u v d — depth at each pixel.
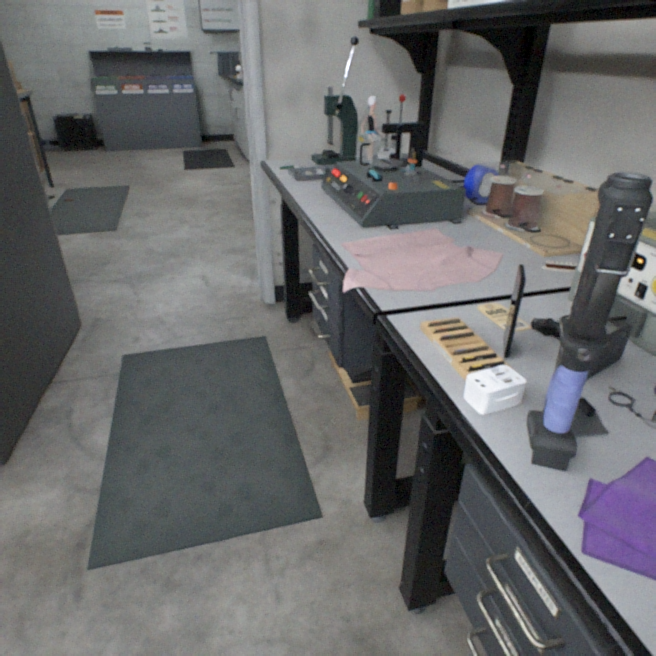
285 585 1.291
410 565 1.143
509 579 0.648
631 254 0.465
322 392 2.010
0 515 1.480
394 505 1.440
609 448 0.639
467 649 1.155
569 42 1.553
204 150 6.611
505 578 0.654
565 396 0.566
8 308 1.761
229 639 1.173
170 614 1.224
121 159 6.096
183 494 1.546
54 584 1.291
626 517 0.535
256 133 2.257
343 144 2.160
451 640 1.172
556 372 0.574
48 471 1.634
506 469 0.607
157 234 3.683
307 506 1.507
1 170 1.788
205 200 4.494
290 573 1.320
